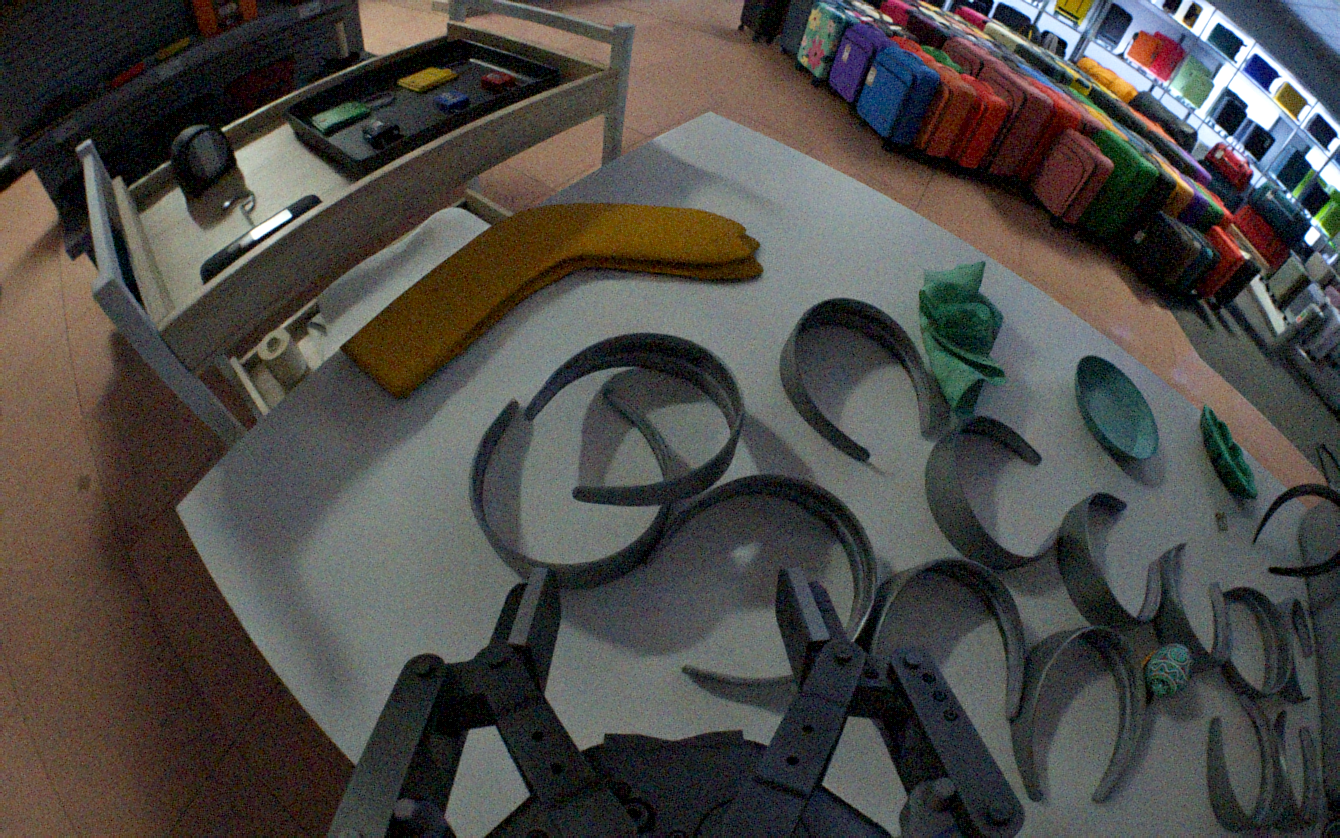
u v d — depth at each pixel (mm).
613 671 249
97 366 716
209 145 294
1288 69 3326
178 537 637
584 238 434
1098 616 322
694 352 366
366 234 334
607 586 280
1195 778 243
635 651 260
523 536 284
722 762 83
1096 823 221
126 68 492
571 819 59
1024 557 328
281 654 185
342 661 199
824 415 401
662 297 437
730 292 461
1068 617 331
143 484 648
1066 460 439
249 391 471
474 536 274
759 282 480
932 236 625
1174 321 2485
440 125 410
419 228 721
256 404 466
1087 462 445
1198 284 2731
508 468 308
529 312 391
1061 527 372
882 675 113
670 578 293
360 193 307
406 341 320
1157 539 404
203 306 211
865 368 444
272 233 275
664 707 243
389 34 2444
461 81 519
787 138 2353
